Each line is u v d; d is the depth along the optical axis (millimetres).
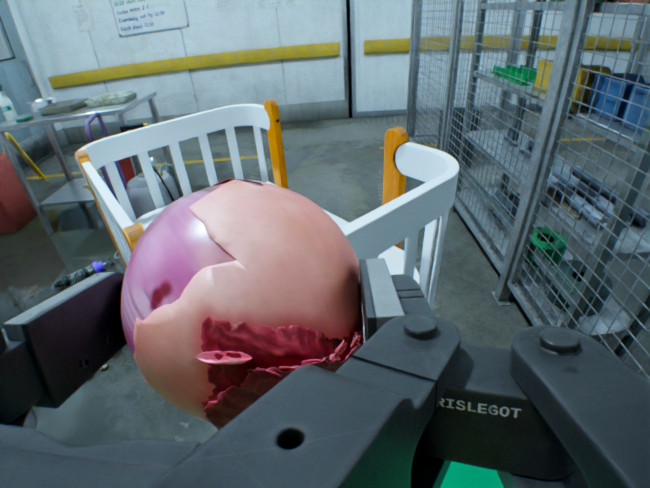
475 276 1829
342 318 87
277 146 1356
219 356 74
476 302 1672
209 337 74
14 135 3730
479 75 1812
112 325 96
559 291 1212
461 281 1806
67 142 4653
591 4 931
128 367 1483
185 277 78
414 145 868
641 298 1579
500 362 51
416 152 861
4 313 1813
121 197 1274
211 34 3977
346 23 3926
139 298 82
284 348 76
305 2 3805
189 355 76
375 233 602
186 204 92
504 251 1732
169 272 79
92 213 2785
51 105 2242
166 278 79
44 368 71
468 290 1746
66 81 4181
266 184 102
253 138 4114
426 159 847
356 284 96
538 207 1325
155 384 85
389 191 981
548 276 1336
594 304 1295
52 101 2300
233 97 4394
